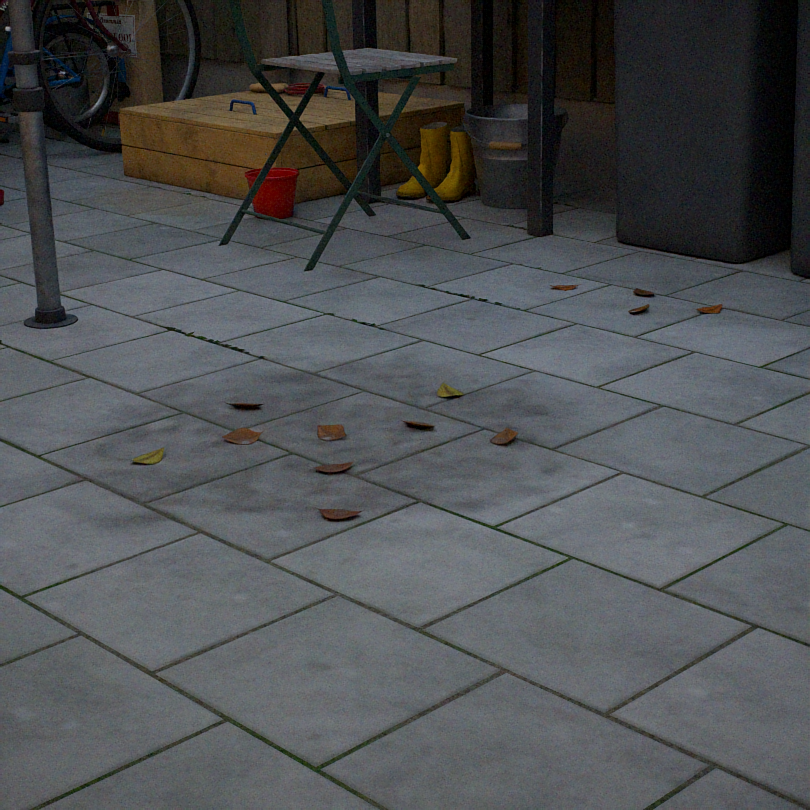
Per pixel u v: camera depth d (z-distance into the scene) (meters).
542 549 2.195
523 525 2.274
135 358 3.105
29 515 2.350
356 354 3.100
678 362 3.005
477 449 2.573
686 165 3.740
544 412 2.746
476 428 2.676
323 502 2.374
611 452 2.552
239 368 3.029
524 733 1.728
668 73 3.705
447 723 1.752
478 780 1.641
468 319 3.323
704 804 1.590
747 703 1.779
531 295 3.499
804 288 3.508
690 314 3.325
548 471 2.475
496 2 4.767
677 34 3.657
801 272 3.594
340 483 2.447
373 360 3.059
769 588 2.059
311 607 2.036
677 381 2.894
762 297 3.442
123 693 1.831
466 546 2.210
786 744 1.694
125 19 5.835
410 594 2.067
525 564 2.148
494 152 4.331
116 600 2.068
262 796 1.621
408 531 2.264
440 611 2.018
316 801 1.610
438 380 2.931
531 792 1.618
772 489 2.385
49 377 3.000
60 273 3.788
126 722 1.769
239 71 5.783
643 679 1.838
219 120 4.657
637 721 1.746
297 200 4.523
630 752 1.687
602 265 3.748
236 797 1.620
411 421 2.705
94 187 4.832
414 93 5.145
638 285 3.564
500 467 2.496
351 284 3.635
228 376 2.982
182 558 2.191
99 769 1.677
